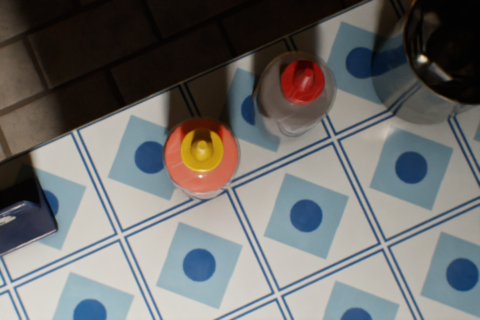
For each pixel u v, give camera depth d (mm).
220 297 738
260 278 741
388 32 737
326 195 750
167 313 735
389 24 767
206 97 754
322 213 749
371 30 766
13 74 1494
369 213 750
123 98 1499
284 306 740
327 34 764
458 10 715
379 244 748
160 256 740
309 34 763
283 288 741
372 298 744
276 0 1525
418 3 640
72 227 739
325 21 765
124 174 745
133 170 746
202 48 1513
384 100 744
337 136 756
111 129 748
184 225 743
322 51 762
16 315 730
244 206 746
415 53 750
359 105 759
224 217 745
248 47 1516
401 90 686
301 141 754
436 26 764
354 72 761
